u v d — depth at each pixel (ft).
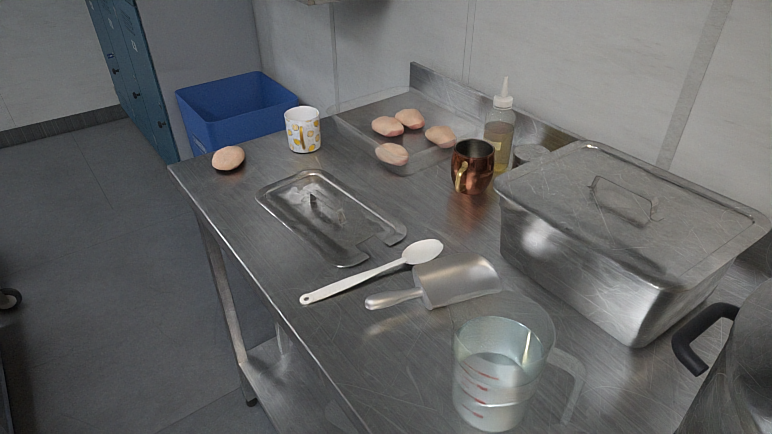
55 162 9.847
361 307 2.745
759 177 2.928
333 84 6.503
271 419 4.722
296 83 7.372
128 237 8.010
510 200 2.667
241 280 7.211
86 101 10.757
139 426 5.475
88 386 5.878
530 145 3.532
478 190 3.528
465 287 2.825
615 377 2.385
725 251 2.317
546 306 2.738
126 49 8.242
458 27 4.391
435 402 2.288
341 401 2.359
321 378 2.499
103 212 8.544
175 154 8.089
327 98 6.767
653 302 2.252
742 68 2.809
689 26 2.944
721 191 3.118
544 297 2.790
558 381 2.369
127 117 11.353
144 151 10.157
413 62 4.847
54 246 7.860
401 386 2.354
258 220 3.372
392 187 3.666
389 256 3.071
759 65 2.743
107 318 6.686
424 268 2.826
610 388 2.339
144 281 7.223
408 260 3.016
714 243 2.376
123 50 8.480
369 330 2.619
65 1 9.774
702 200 2.641
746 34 2.742
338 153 4.062
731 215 2.533
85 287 7.146
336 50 6.152
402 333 2.601
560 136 3.739
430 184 3.691
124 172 9.539
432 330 2.614
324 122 4.497
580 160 2.964
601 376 2.389
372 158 3.994
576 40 3.537
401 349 2.521
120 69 9.382
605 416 2.230
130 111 10.210
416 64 4.805
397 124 4.217
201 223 4.173
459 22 4.362
